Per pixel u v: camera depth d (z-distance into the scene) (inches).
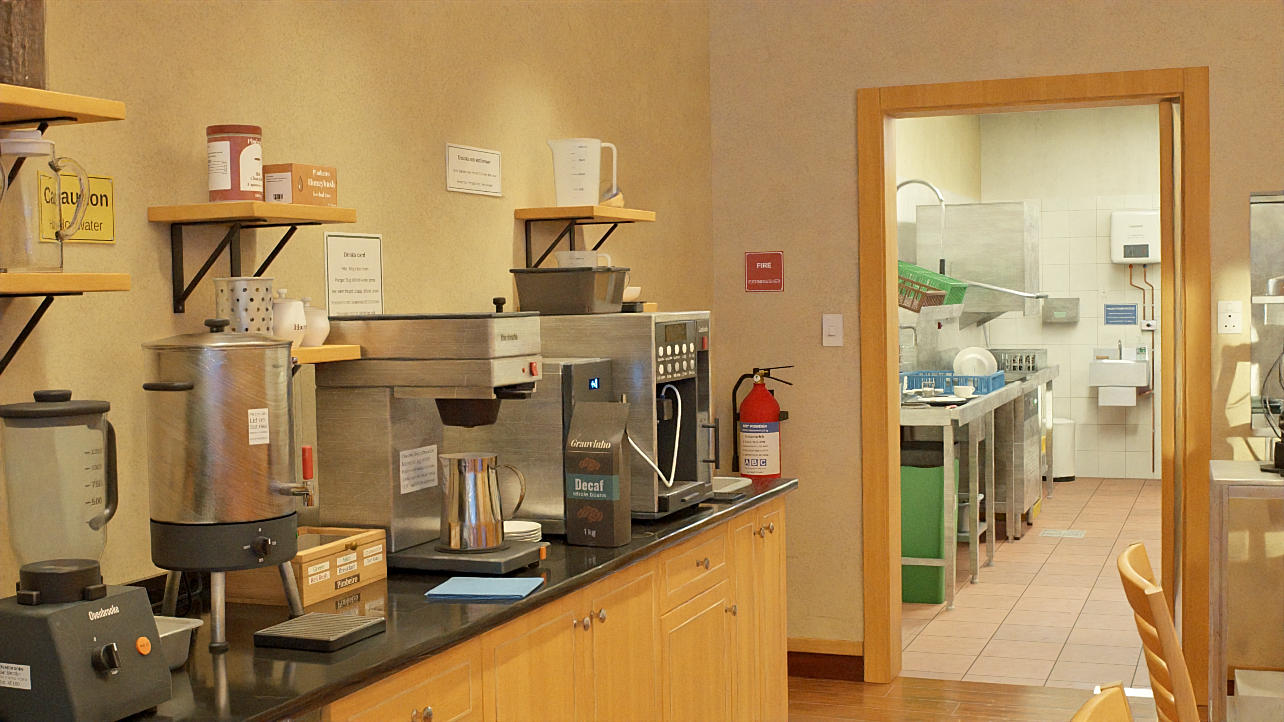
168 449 95.44
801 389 222.38
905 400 302.48
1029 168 449.31
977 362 325.02
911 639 246.38
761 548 166.30
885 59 215.22
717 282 226.36
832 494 221.44
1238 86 197.87
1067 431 437.69
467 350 115.94
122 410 107.29
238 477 95.48
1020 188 450.60
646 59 201.35
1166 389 205.61
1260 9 196.33
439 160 149.78
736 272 225.18
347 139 134.42
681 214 213.68
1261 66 196.67
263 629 100.25
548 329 145.02
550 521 135.06
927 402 285.40
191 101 114.36
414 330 117.58
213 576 95.57
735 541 157.69
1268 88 196.50
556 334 144.73
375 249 138.48
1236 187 198.64
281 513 97.83
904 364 329.31
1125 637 243.74
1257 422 197.52
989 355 324.37
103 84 105.40
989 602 273.70
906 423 266.49
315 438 129.78
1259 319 287.51
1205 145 199.23
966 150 431.17
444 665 100.72
